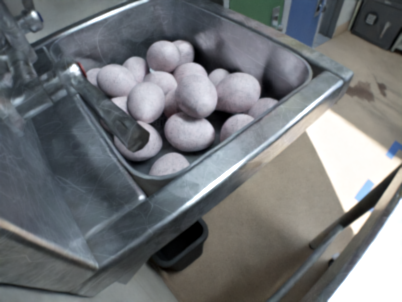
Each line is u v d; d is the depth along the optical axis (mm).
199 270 944
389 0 1569
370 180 1115
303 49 309
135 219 186
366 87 1520
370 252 131
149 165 376
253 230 1027
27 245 96
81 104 276
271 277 907
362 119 1353
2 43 225
